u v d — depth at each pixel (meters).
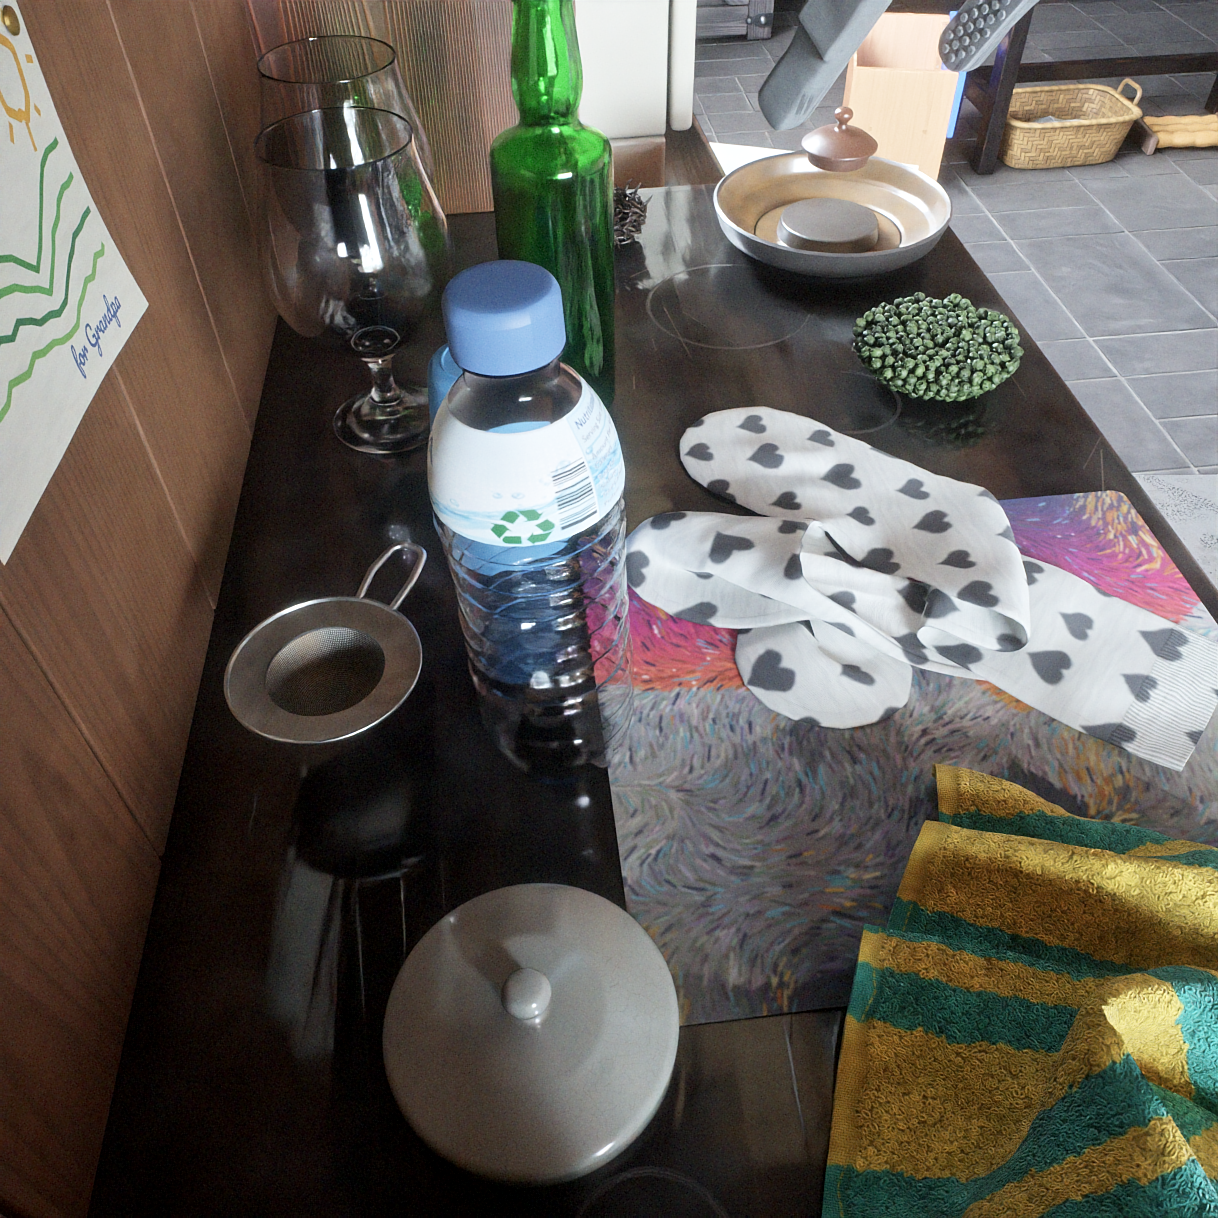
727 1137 0.328
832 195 0.773
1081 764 0.423
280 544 0.526
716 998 0.358
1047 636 0.465
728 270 0.714
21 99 0.338
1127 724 0.434
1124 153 2.885
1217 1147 0.290
